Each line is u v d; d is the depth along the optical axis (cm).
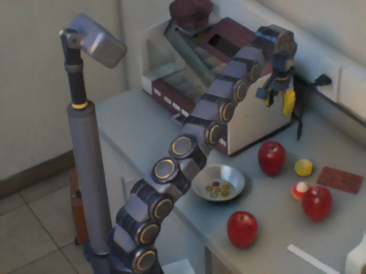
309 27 204.3
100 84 324.5
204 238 178.2
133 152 203.6
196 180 189.4
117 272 142.0
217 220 181.3
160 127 211.9
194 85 214.5
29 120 312.2
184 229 192.4
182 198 188.1
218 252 174.3
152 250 140.1
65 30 122.3
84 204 144.6
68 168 338.0
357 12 184.8
